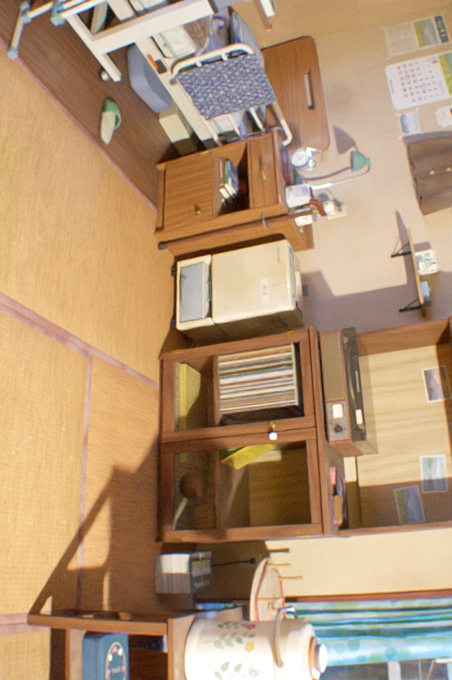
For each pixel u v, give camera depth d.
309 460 2.060
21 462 1.562
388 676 2.126
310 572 2.292
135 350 2.298
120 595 1.890
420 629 2.101
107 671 1.397
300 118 3.057
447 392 2.314
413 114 2.889
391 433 2.341
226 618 1.842
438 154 2.676
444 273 2.535
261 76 2.380
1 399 1.531
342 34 3.269
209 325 2.570
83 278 2.022
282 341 2.264
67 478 1.746
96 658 1.391
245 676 1.248
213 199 2.567
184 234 2.624
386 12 3.148
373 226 2.747
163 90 2.756
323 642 2.167
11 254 1.666
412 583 2.135
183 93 2.544
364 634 2.140
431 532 2.179
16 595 1.435
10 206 1.691
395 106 2.944
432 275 2.552
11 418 1.556
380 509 2.249
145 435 2.258
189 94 2.472
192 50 2.357
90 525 1.811
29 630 1.448
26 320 1.687
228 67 2.324
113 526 1.933
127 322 2.274
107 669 1.398
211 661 1.282
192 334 2.663
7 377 1.569
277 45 3.384
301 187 2.489
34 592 1.502
